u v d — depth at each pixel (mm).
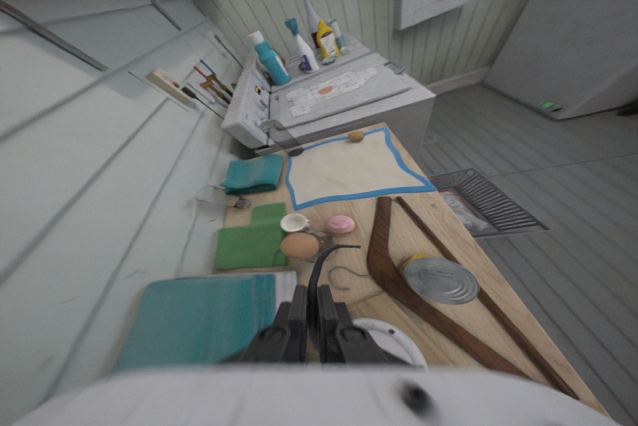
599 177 926
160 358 222
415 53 1349
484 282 265
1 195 241
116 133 390
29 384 209
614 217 824
